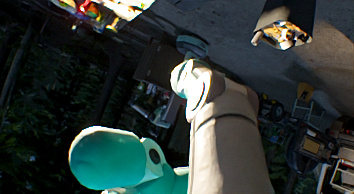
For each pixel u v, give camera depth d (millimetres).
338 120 3942
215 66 4559
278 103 5600
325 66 2452
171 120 3455
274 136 5848
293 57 2662
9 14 5874
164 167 70
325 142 3332
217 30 2898
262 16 1421
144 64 4060
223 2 2140
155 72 3819
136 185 68
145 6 1148
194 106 55
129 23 4093
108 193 68
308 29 1177
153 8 2983
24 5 3196
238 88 55
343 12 1418
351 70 2197
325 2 1432
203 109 50
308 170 3360
